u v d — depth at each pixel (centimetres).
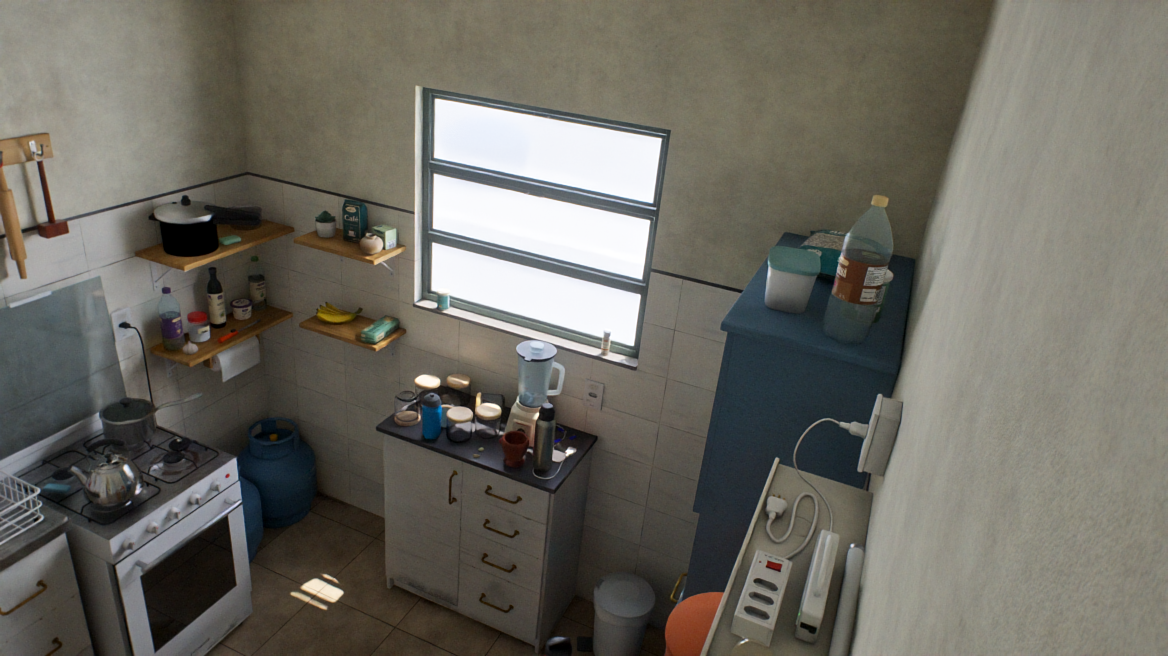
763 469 194.0
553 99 270.2
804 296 188.3
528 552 298.6
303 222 338.6
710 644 110.5
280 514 366.7
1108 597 27.2
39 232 261.6
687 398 290.9
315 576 347.8
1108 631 26.4
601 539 333.2
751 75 240.5
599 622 310.8
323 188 327.1
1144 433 28.0
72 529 251.3
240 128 331.7
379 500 383.5
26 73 247.6
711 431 197.5
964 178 140.0
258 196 344.0
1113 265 37.1
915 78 222.4
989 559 45.4
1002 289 66.7
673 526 314.9
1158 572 24.0
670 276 276.0
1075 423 36.3
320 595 338.1
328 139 316.8
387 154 307.4
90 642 264.4
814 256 195.7
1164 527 24.4
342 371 361.7
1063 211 51.3
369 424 367.0
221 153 325.8
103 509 255.6
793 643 113.4
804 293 187.8
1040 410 43.2
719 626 115.1
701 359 282.7
